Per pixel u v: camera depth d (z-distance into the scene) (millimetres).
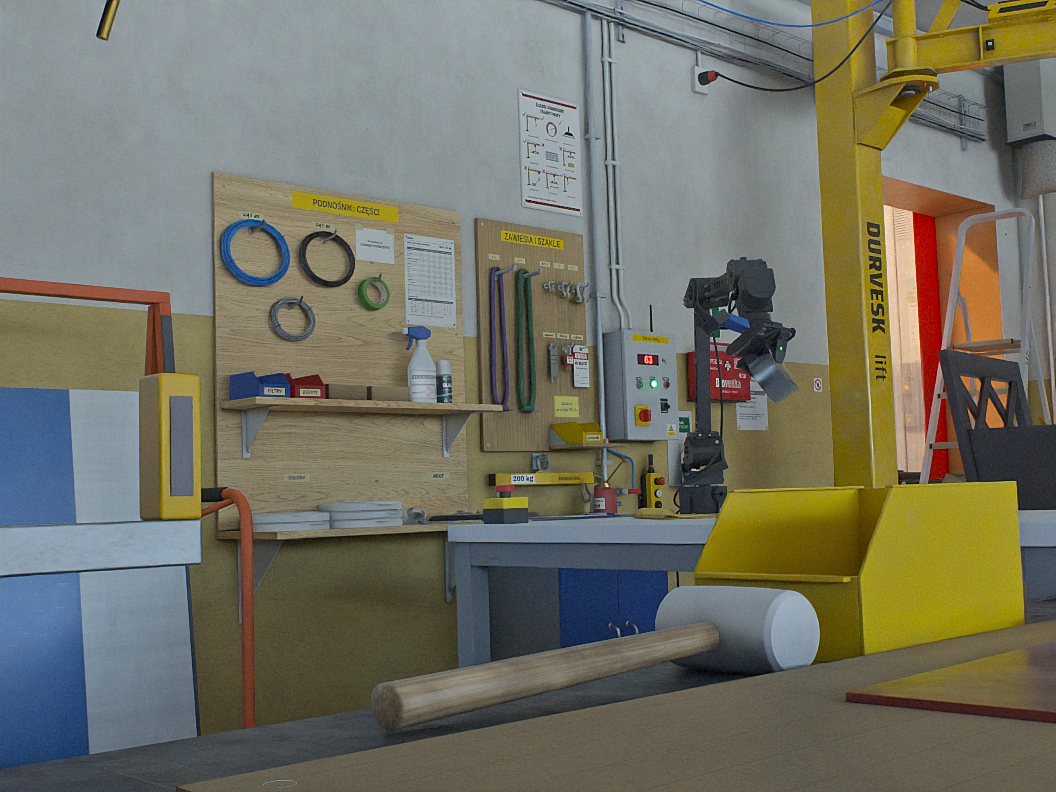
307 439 3845
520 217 4532
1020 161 7070
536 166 4599
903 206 6871
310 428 3855
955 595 959
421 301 4180
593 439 4433
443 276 4251
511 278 4455
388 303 4089
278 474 3768
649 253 4982
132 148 3554
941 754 534
